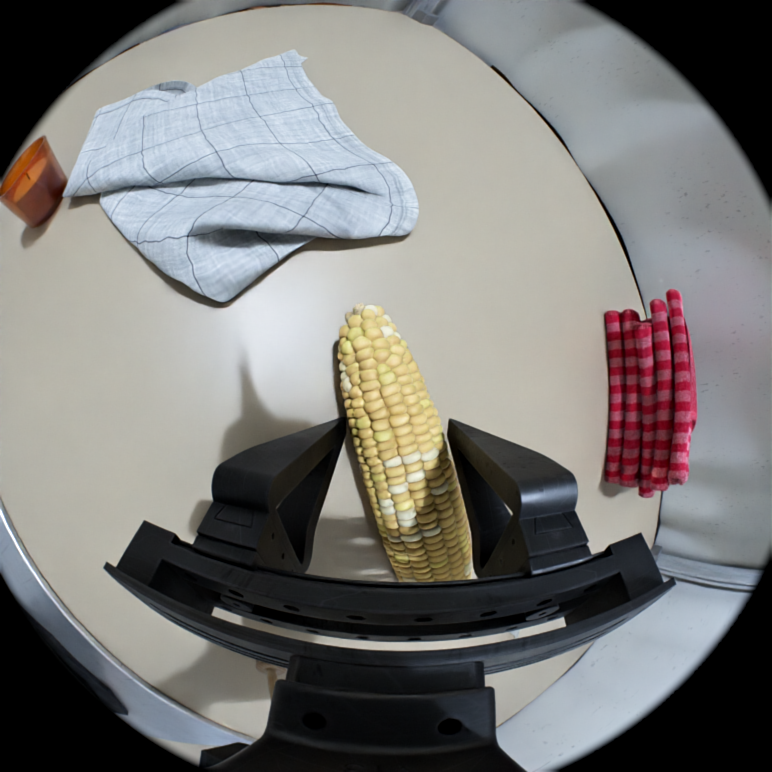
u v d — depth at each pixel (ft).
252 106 0.425
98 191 0.280
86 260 0.318
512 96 0.866
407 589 0.177
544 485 0.217
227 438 0.433
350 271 0.520
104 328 0.347
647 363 0.666
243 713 0.323
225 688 0.335
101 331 0.344
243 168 0.393
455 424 0.424
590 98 0.630
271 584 0.167
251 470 0.243
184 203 0.371
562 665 0.916
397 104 0.589
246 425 0.446
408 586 0.180
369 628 0.195
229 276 0.402
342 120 0.525
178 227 0.315
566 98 0.745
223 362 0.436
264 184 0.439
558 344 0.727
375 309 0.435
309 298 0.492
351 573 0.493
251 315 0.455
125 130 0.255
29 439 0.239
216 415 0.428
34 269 0.238
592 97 0.615
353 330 0.417
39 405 0.264
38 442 0.255
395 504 0.399
